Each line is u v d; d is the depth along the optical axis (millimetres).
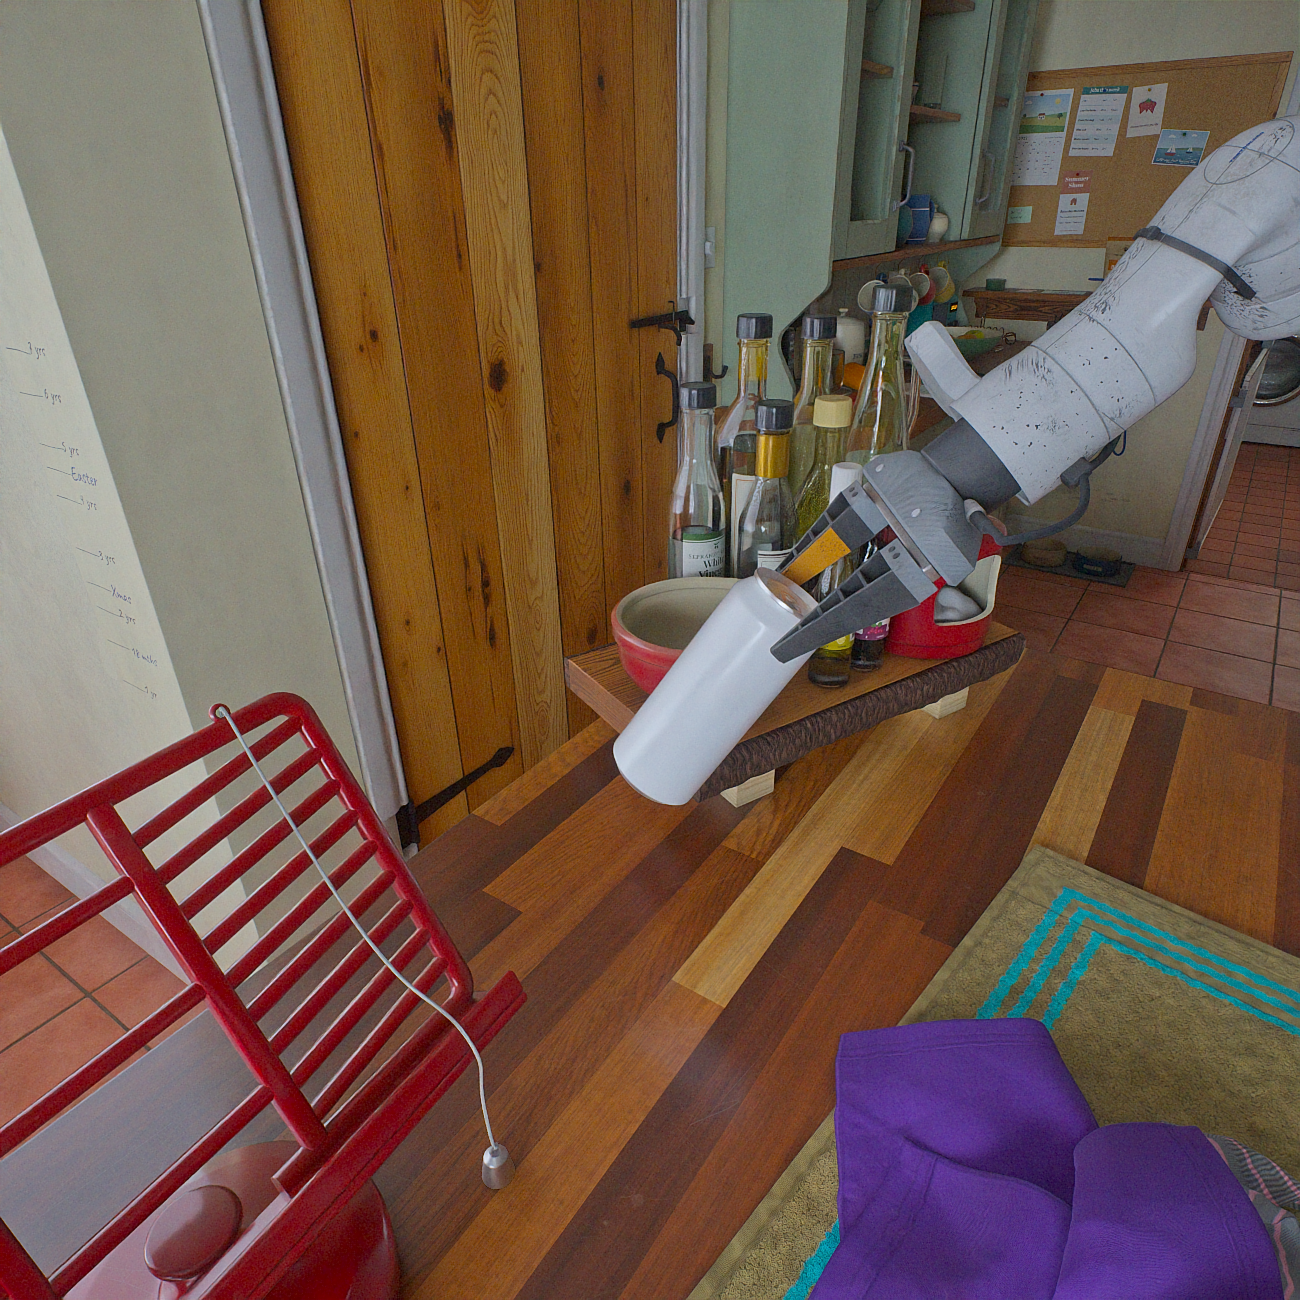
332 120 1170
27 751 1755
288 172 1124
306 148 1150
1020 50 2653
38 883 1987
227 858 1356
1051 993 566
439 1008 425
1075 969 583
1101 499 3561
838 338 2413
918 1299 394
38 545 1277
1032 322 3444
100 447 1041
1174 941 603
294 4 1090
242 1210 382
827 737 753
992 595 843
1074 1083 492
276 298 1149
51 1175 473
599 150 1611
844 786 772
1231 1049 527
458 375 1468
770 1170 470
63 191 940
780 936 618
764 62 1826
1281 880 660
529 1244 439
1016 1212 415
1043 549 3687
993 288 3360
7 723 1756
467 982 476
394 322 1334
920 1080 503
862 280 2711
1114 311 442
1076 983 572
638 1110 502
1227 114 2863
